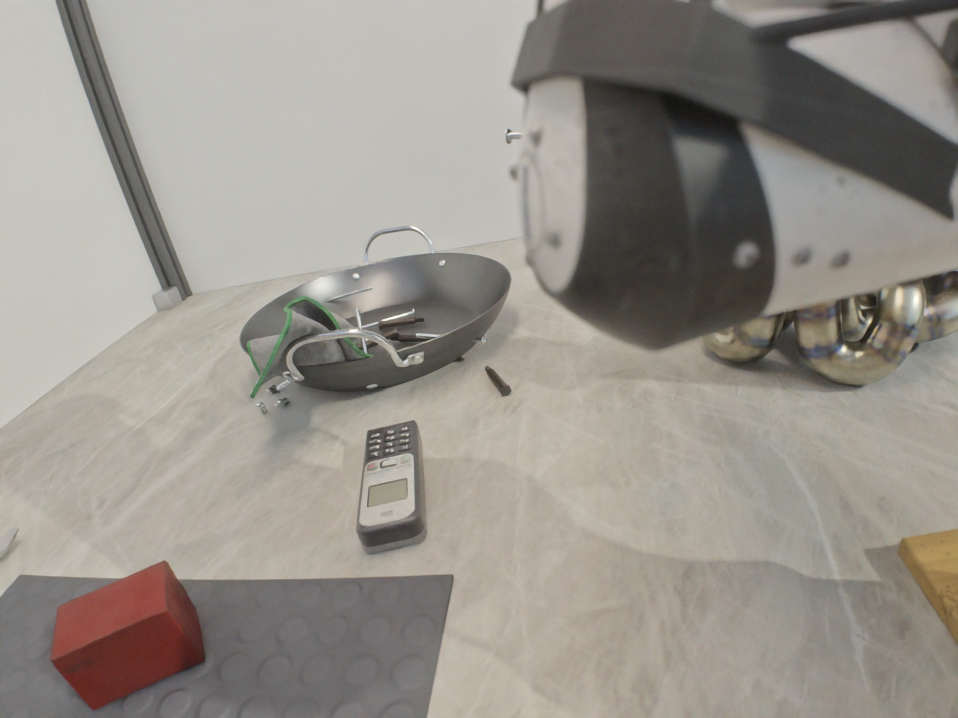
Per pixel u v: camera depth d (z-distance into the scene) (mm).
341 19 941
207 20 949
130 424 681
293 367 570
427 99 996
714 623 309
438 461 497
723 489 401
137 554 454
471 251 1082
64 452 647
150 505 516
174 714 309
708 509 387
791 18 114
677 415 491
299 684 317
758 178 131
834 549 334
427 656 321
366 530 400
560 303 176
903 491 361
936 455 383
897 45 140
